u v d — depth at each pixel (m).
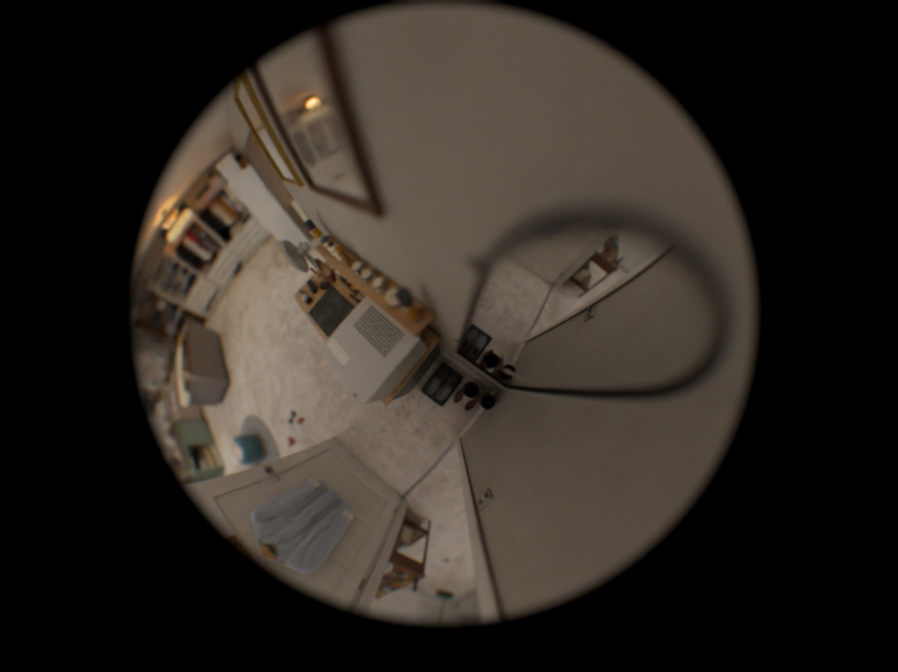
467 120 0.102
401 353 0.734
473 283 0.351
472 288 0.370
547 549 0.121
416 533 0.878
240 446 0.900
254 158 0.801
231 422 1.281
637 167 0.050
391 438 1.488
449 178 0.177
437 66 0.057
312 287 1.194
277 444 1.311
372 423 1.543
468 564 0.734
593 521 0.114
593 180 0.085
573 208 0.117
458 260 0.319
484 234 0.224
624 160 0.054
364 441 1.460
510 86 0.057
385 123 0.137
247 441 1.034
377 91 0.094
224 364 1.629
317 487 0.693
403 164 0.192
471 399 1.642
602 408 0.349
